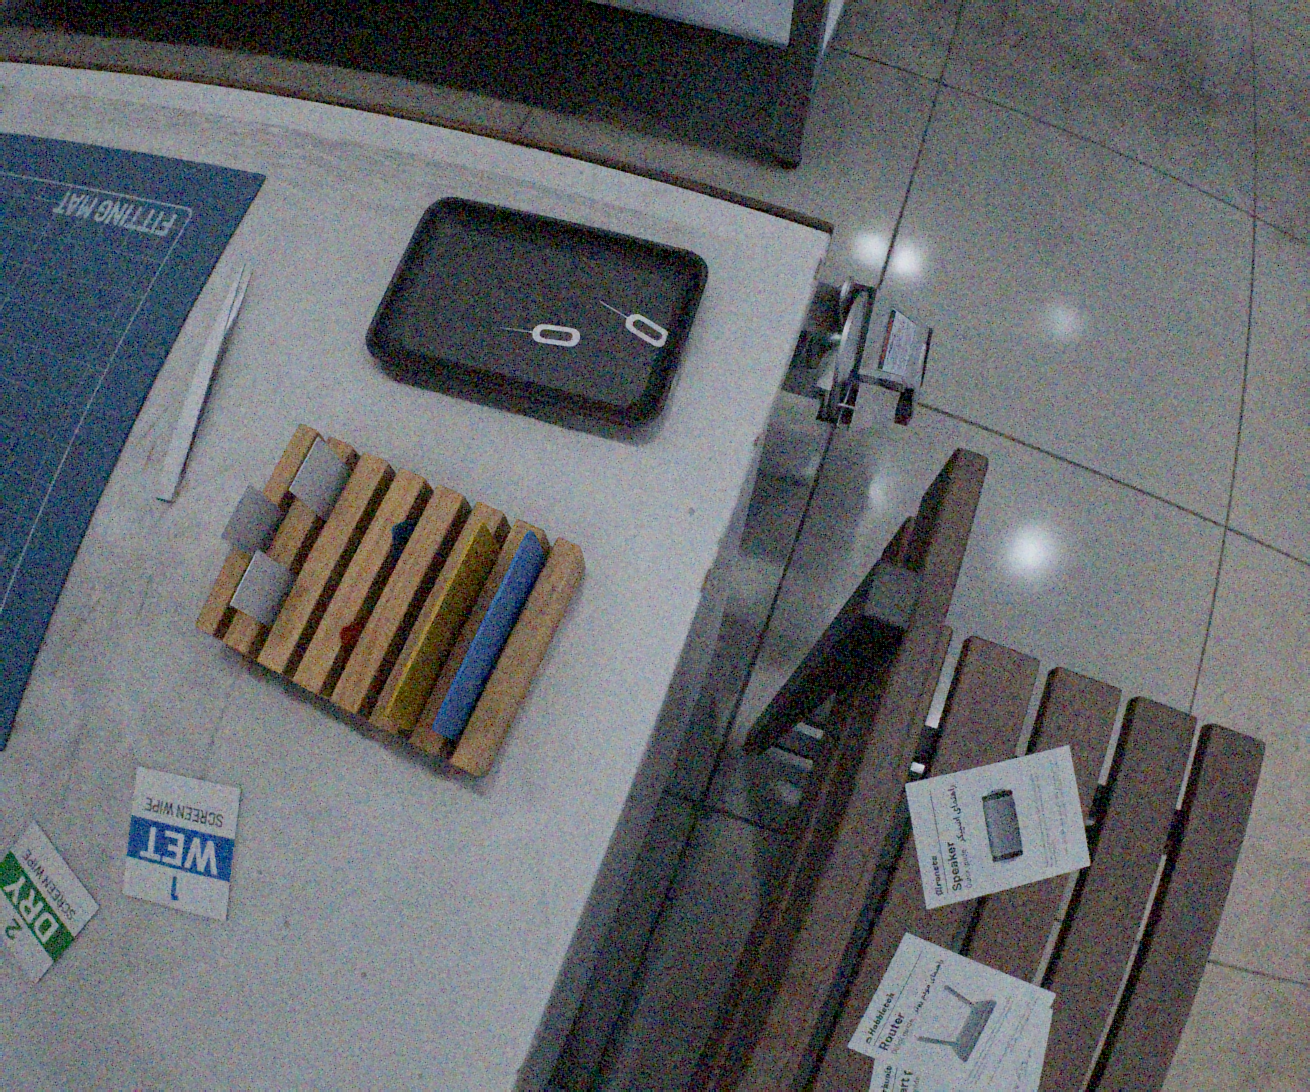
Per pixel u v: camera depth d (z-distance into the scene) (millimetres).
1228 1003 1127
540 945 360
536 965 358
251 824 373
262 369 424
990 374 1370
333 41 1569
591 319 421
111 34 1617
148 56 1589
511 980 356
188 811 373
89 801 375
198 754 380
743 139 1482
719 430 411
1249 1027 1115
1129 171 1469
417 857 369
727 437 411
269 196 450
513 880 367
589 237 426
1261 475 1324
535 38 1551
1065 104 1505
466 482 408
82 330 431
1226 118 1506
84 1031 348
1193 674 1251
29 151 466
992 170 1465
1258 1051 1104
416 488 376
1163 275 1414
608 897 736
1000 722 801
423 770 378
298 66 1556
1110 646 1265
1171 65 1537
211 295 436
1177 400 1357
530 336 420
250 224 446
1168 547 1299
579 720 382
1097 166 1470
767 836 1216
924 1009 740
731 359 420
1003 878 766
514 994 355
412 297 426
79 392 422
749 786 1232
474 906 364
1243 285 1411
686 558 398
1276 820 1192
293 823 373
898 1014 739
